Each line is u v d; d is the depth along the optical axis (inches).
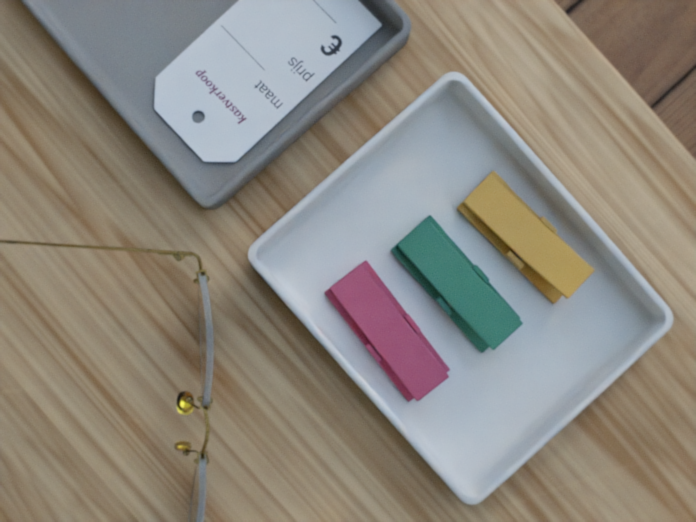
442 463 16.89
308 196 16.36
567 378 17.02
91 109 17.24
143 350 17.10
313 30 17.14
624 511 17.06
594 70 17.35
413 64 17.32
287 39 17.13
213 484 17.02
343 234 17.08
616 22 47.69
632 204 17.27
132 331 17.11
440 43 17.34
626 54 47.63
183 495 17.01
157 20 17.20
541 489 17.07
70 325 17.10
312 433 17.07
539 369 17.03
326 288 17.05
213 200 16.41
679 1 47.76
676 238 17.25
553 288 16.97
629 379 17.15
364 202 17.11
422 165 17.14
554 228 16.75
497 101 17.31
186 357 17.10
